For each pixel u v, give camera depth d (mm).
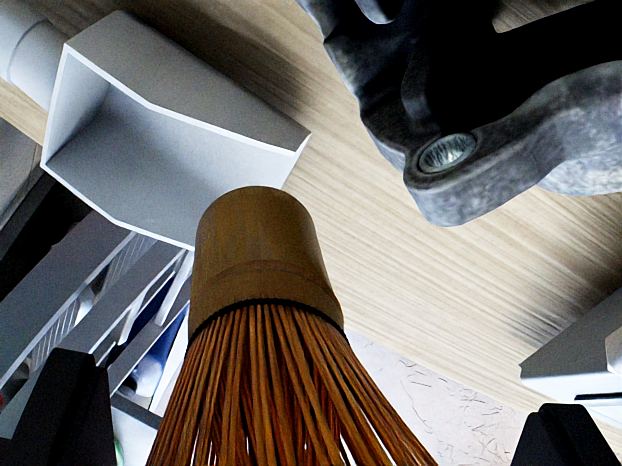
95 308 588
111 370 881
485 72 211
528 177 165
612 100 162
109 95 230
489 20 228
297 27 227
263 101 230
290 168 252
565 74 180
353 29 197
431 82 180
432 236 301
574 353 312
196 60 215
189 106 197
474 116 191
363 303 327
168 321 1031
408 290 323
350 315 333
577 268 321
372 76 202
